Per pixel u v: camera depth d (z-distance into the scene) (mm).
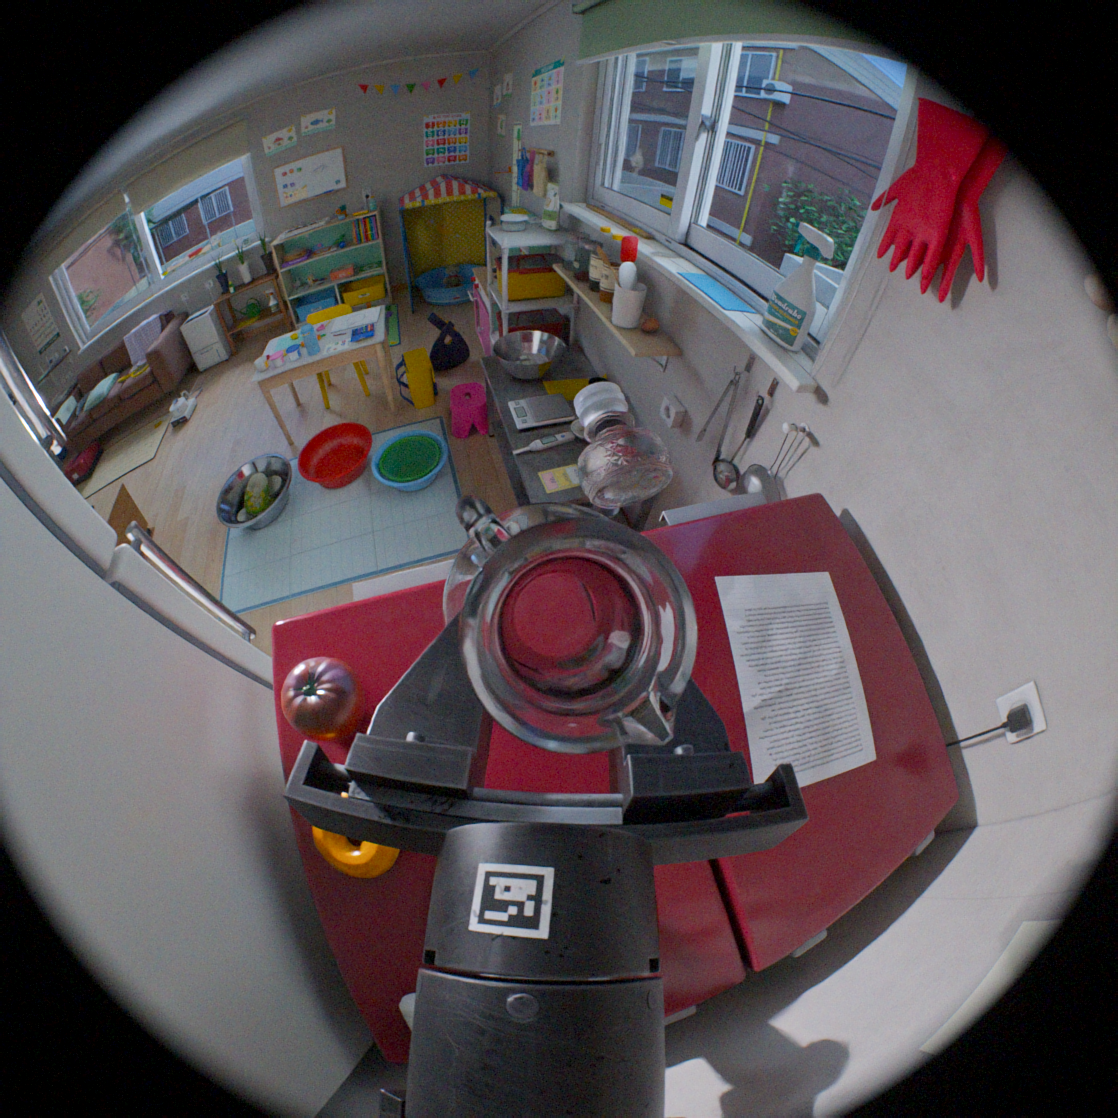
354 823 92
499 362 1621
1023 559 300
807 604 529
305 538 1674
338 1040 219
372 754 98
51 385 1523
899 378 449
